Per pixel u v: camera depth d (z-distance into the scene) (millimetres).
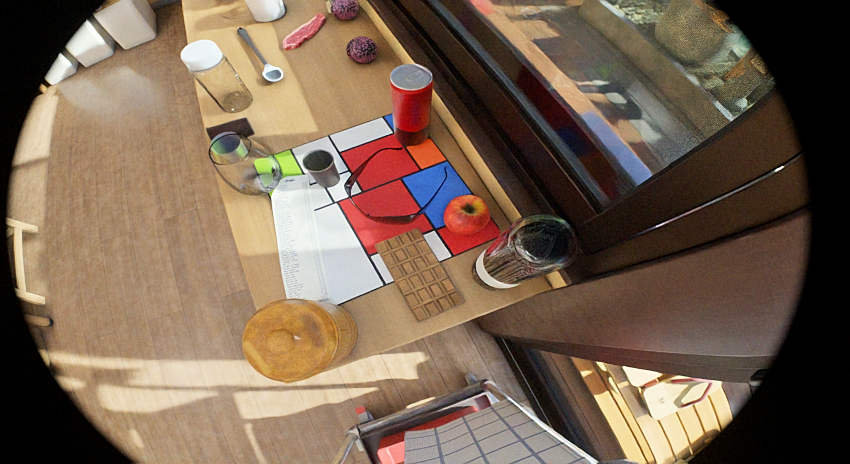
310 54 669
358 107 612
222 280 1222
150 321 1161
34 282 1210
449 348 1128
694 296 238
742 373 277
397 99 456
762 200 181
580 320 439
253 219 527
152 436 1000
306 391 1075
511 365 1099
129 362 1101
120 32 1622
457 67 517
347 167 561
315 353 325
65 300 1185
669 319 275
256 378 1090
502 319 825
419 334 459
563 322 493
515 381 1083
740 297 198
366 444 875
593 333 418
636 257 321
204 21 728
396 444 794
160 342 1132
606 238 367
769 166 174
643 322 312
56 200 1363
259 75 648
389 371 1101
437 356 1118
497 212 529
